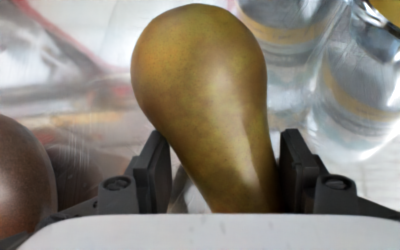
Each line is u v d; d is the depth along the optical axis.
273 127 0.183
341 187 0.112
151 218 0.087
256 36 0.201
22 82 0.209
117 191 0.112
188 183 0.179
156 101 0.139
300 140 0.140
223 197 0.139
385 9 0.148
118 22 0.215
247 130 0.137
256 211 0.137
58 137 0.195
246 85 0.137
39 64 0.212
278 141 0.180
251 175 0.136
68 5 0.224
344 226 0.081
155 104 0.140
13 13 0.227
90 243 0.077
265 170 0.139
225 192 0.137
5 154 0.143
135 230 0.081
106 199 0.108
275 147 0.179
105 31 0.214
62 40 0.216
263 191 0.137
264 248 0.072
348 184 0.115
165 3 0.216
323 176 0.118
